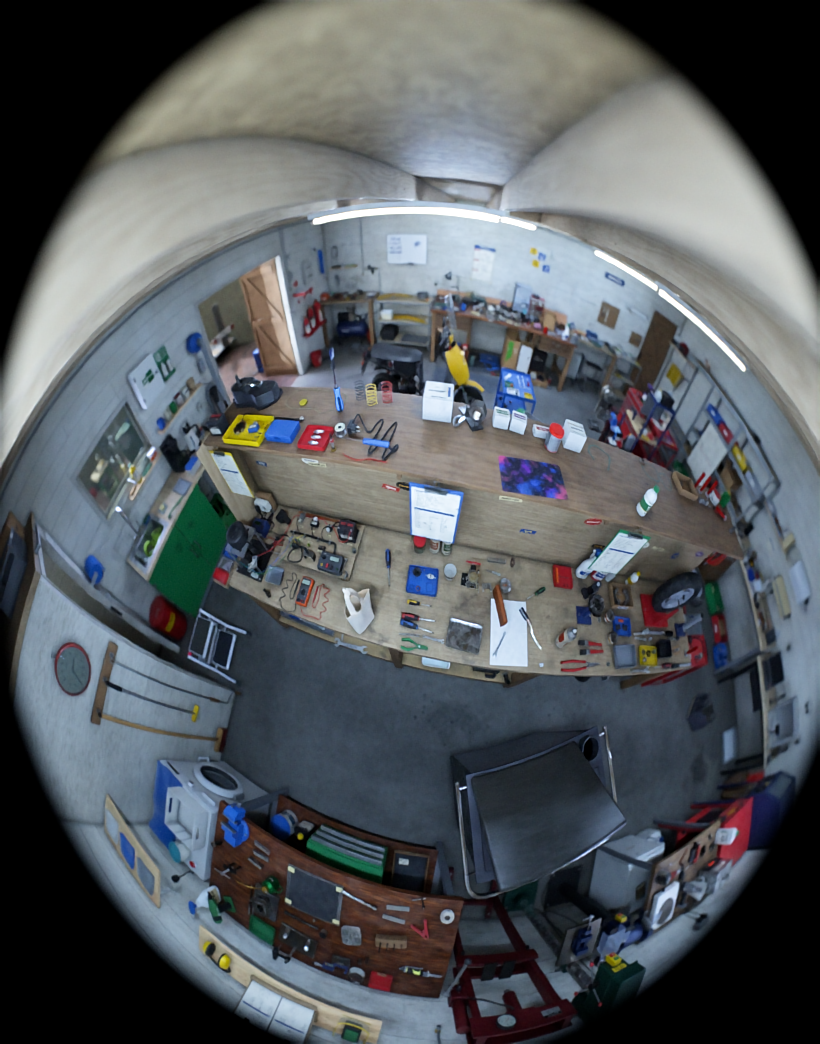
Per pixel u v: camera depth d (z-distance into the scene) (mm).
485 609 1498
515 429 1178
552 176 277
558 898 951
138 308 1086
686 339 3024
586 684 1993
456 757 1649
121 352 1069
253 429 1149
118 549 1351
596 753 1015
